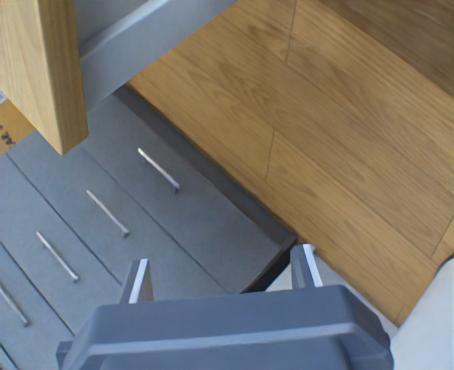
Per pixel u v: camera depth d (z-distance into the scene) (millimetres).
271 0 1291
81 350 199
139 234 1614
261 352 190
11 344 1409
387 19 1094
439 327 1090
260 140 1581
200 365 187
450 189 1188
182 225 1641
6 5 385
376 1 1091
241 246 1618
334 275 1629
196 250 1601
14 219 1606
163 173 1680
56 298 1489
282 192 1627
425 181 1229
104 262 1558
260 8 1328
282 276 1563
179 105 1783
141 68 487
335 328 194
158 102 1863
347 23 1171
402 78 1139
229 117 1630
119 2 438
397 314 1524
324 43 1244
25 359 1391
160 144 1791
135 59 474
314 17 1226
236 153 1693
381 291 1526
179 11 486
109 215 1593
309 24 1247
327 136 1384
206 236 1627
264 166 1627
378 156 1295
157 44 487
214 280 1556
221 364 187
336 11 1175
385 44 1128
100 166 1729
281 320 200
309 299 208
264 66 1420
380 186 1338
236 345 195
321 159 1441
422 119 1153
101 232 1608
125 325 204
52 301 1484
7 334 1422
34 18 362
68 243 1580
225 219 1662
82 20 417
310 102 1368
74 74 411
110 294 1509
